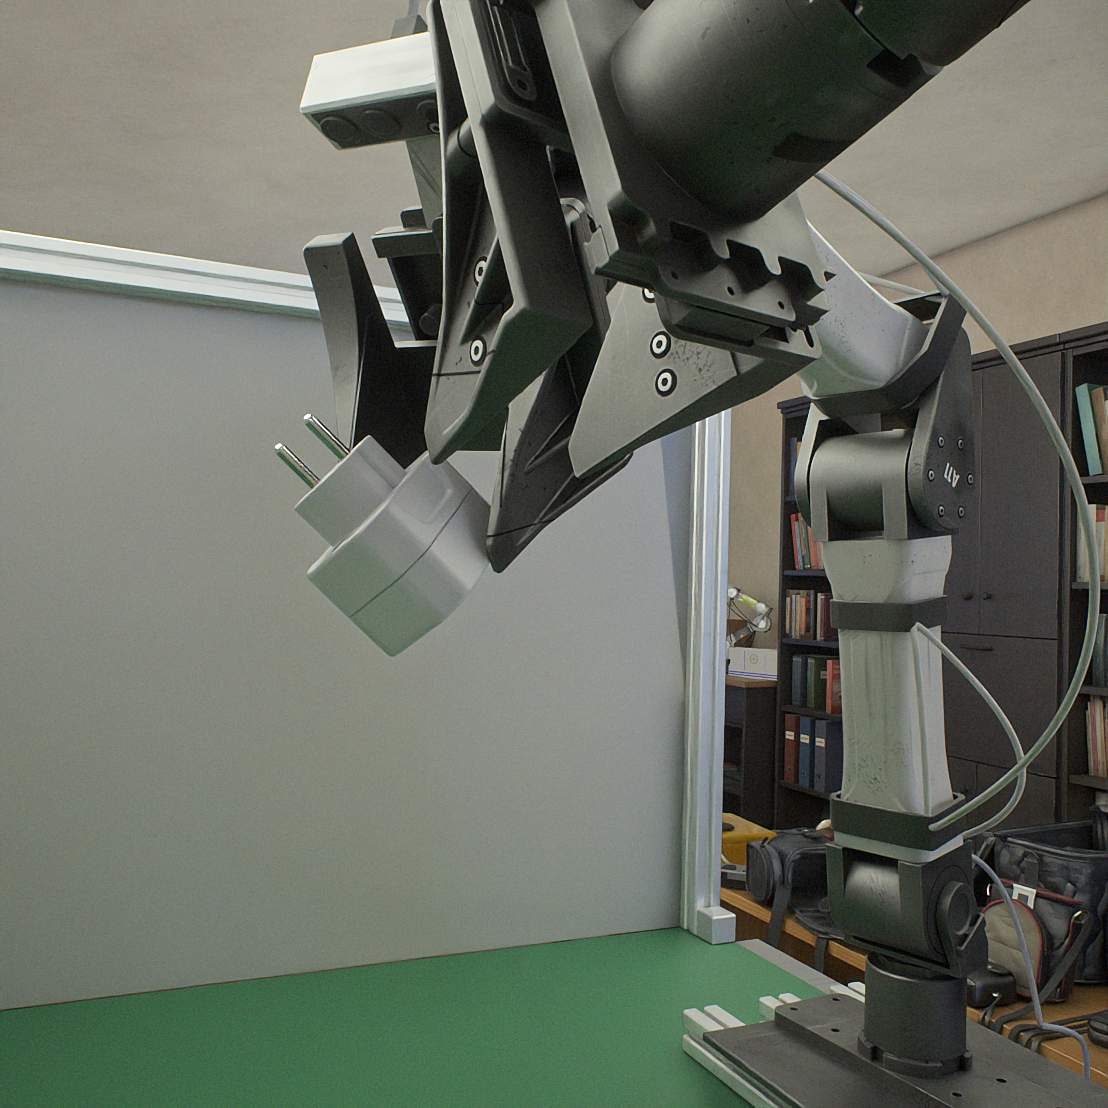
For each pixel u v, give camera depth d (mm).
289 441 914
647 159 247
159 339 872
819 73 223
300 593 915
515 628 998
